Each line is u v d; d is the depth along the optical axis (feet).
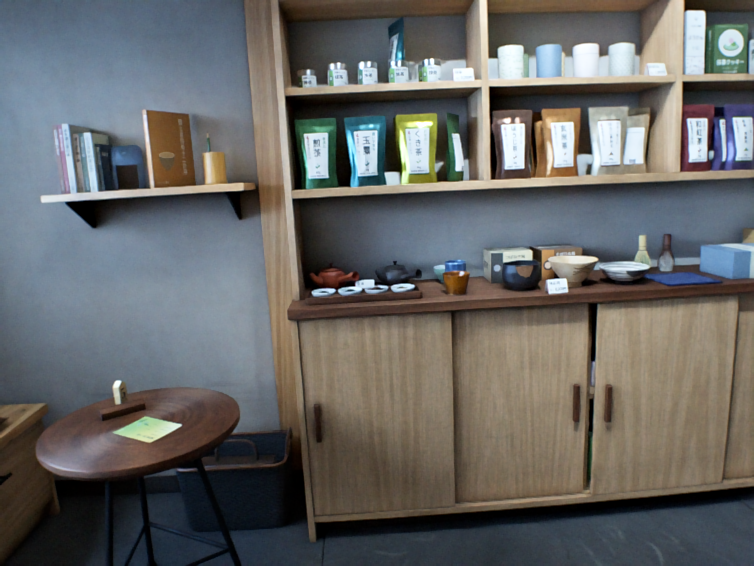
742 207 6.289
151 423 4.436
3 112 5.823
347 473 5.554
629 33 5.881
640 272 5.365
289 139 5.388
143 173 5.746
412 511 5.648
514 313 5.377
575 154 5.492
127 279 6.218
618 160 5.484
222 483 5.751
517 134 5.415
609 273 5.479
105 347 6.356
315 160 5.368
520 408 5.566
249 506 5.837
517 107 5.990
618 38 5.888
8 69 5.741
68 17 5.670
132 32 5.726
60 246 6.119
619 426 5.571
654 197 6.230
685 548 5.210
